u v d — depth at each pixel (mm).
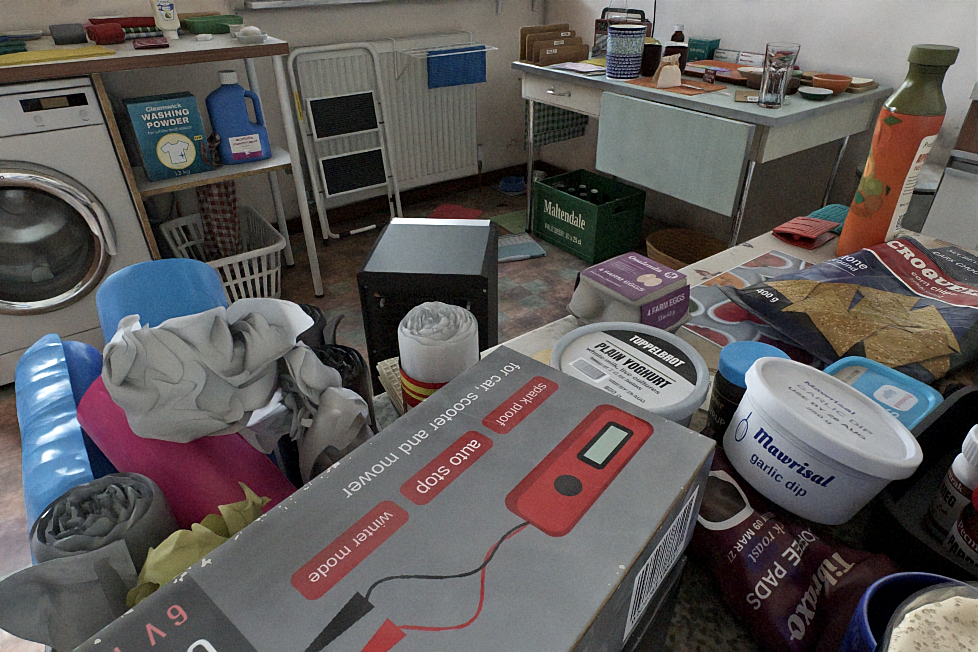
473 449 252
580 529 217
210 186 2047
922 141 693
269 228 2258
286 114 1934
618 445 253
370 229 2819
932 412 452
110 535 267
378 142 2750
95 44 1809
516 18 3024
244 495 314
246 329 311
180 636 184
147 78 2224
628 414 270
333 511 225
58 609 265
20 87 1553
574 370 450
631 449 251
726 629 374
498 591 196
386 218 2967
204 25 1962
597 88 2146
